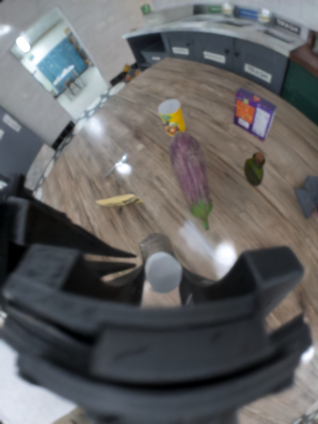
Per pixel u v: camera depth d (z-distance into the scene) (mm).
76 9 563
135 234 442
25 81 904
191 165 358
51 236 68
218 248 367
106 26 1138
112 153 566
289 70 311
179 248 396
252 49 370
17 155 1460
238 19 426
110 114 667
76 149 677
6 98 787
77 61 3163
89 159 608
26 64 1796
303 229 303
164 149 494
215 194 406
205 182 367
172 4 586
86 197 547
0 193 2654
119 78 2105
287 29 259
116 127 612
